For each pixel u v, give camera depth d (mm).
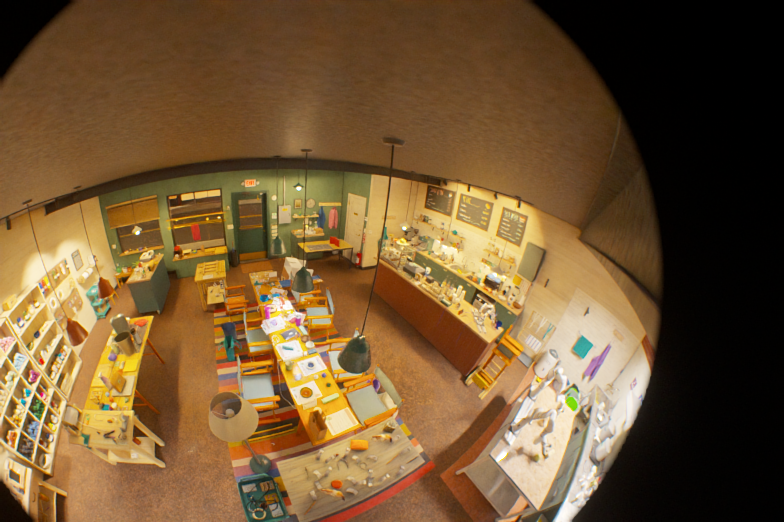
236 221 6053
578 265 1710
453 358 3095
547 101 85
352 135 870
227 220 5796
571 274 1887
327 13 100
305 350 2613
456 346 3037
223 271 4310
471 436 1864
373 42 145
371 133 761
